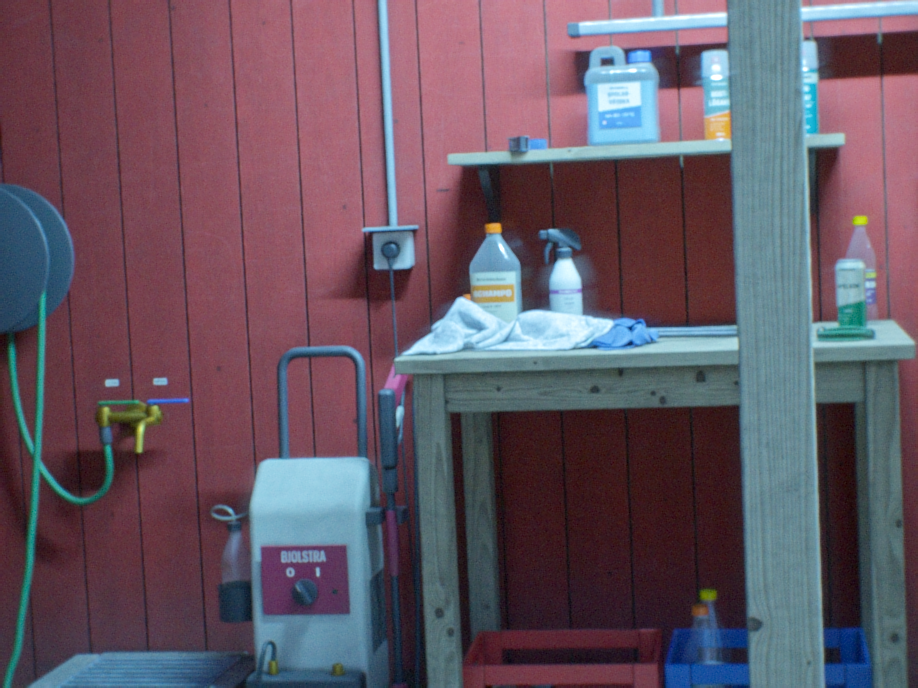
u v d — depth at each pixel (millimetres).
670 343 3486
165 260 4119
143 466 4169
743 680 3477
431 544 3452
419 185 4000
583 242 3945
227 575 4153
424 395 3431
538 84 3935
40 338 4041
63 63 4125
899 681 3315
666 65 3882
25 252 3970
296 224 4057
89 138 4128
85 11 4105
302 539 3739
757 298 2145
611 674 3526
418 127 3990
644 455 3959
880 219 3828
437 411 3429
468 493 3942
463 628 4063
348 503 3726
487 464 3929
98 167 4130
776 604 2170
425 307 4020
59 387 4190
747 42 2123
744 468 2164
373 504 3832
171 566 4176
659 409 3945
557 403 3395
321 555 3719
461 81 3964
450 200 3990
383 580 3899
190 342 4124
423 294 4018
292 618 3746
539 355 3358
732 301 3898
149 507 4174
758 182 2134
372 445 4067
